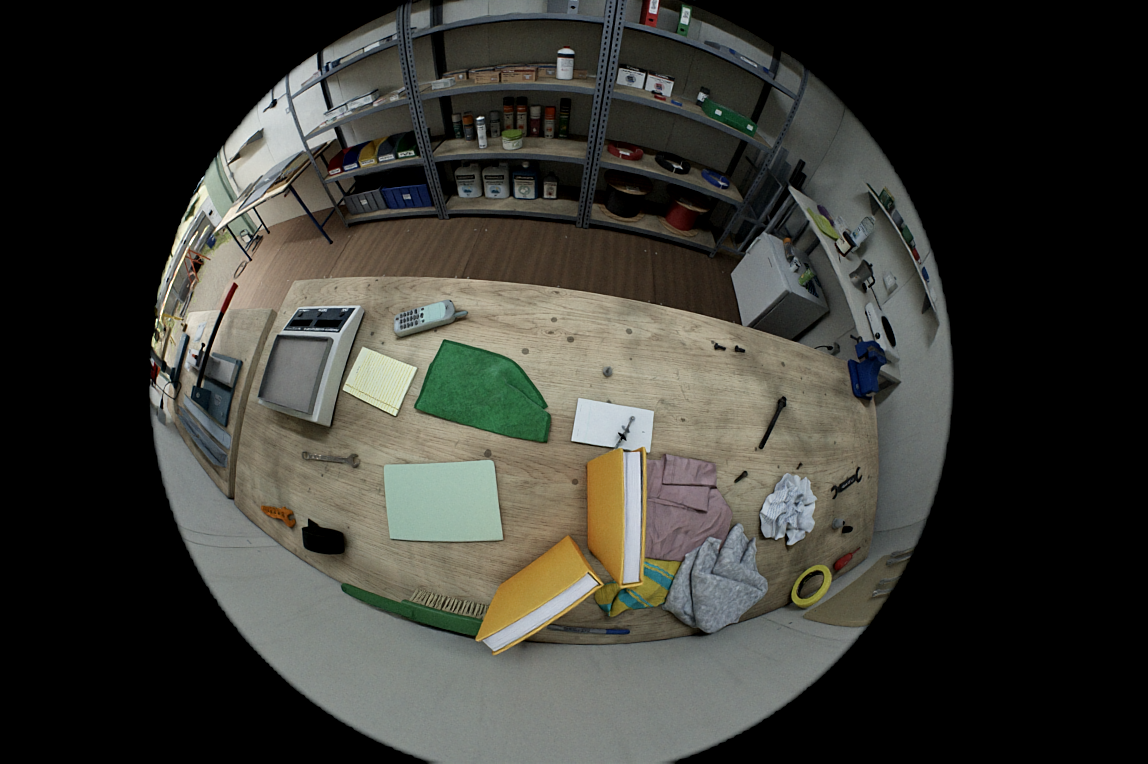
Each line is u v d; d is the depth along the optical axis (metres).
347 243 1.817
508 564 0.425
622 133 1.412
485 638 0.217
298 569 0.332
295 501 0.420
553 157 1.355
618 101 1.178
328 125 0.903
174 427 0.362
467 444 0.493
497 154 1.352
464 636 0.352
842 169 0.748
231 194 1.210
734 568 0.372
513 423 0.502
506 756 0.074
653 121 1.266
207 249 2.185
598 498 0.377
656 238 1.890
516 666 0.285
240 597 0.113
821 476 0.481
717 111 0.844
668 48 0.694
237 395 0.482
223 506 0.321
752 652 0.238
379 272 1.703
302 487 0.433
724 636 0.333
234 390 0.486
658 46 0.702
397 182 1.741
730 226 1.539
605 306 0.598
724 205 1.747
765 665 0.179
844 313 1.094
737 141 1.184
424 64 0.874
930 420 0.336
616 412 0.517
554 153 1.347
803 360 0.588
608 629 0.380
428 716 0.121
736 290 1.725
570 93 1.172
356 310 0.538
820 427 0.525
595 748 0.094
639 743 0.091
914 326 0.488
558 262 1.753
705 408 0.532
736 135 0.917
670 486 0.471
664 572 0.408
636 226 1.784
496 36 0.741
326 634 0.195
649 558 0.406
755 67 0.453
